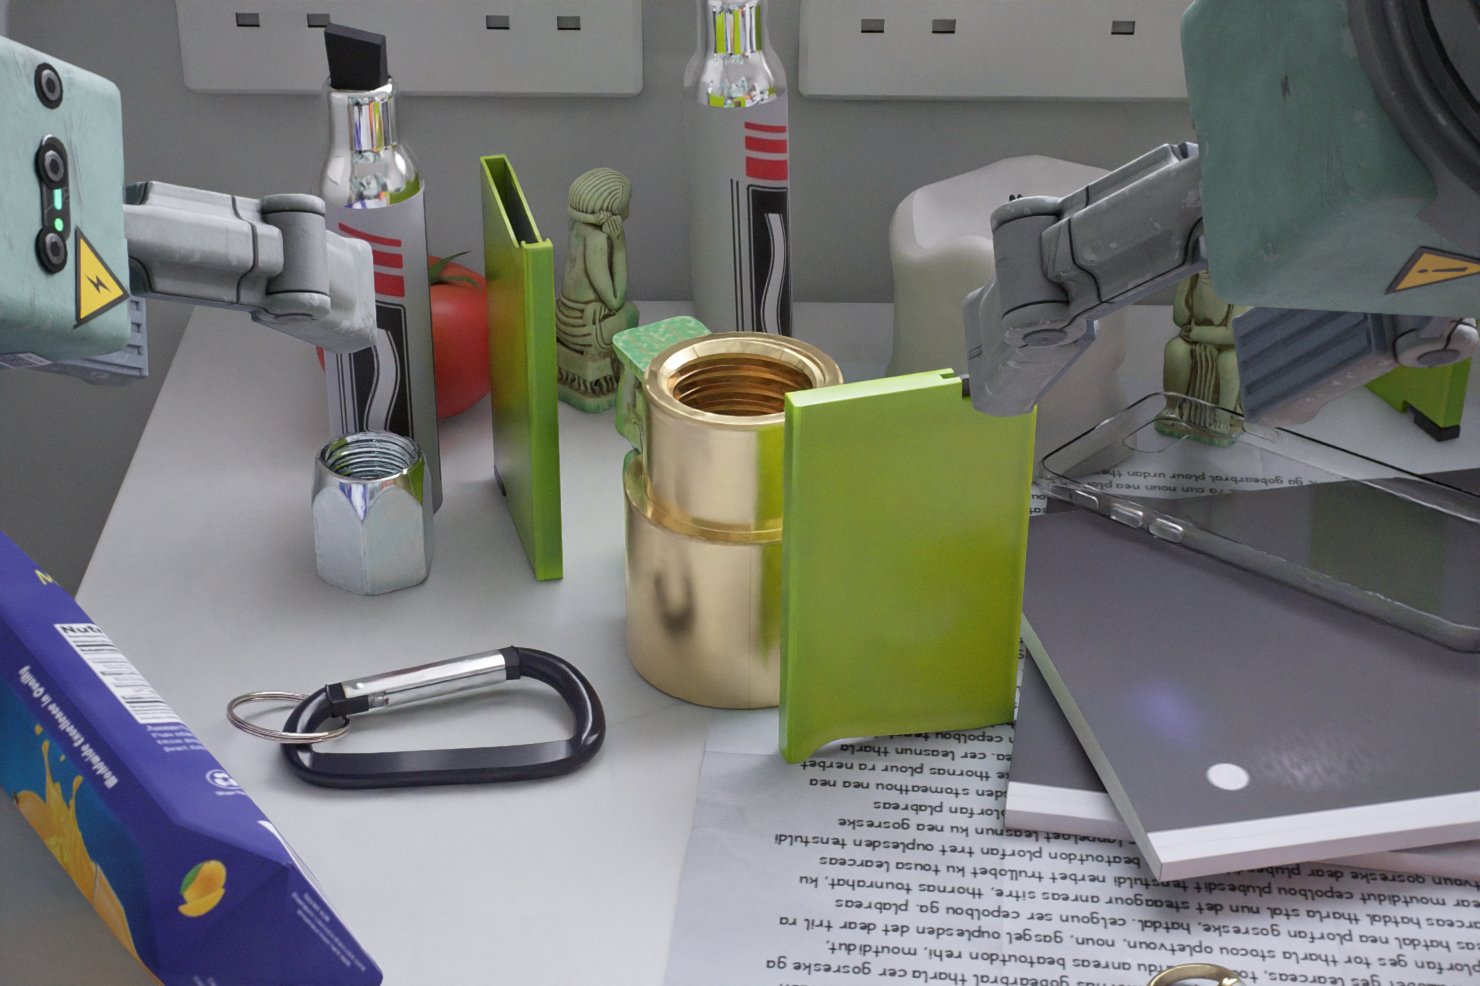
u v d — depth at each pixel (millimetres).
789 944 588
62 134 469
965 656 645
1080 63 825
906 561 625
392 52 826
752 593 647
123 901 542
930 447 611
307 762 636
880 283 875
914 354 761
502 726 660
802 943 588
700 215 771
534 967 582
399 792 636
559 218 864
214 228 512
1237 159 406
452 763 637
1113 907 600
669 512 650
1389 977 580
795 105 843
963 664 647
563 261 872
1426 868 609
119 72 839
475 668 664
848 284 875
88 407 902
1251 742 628
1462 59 361
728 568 643
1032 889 605
